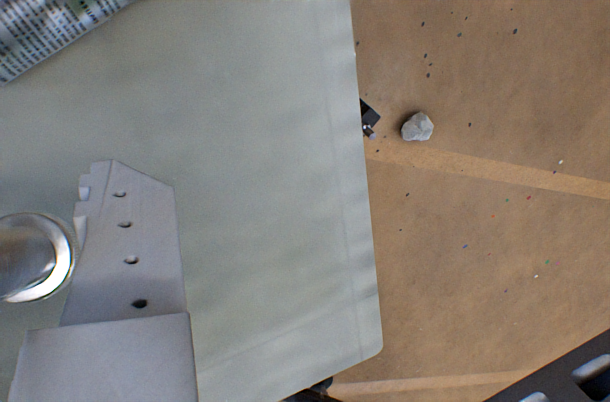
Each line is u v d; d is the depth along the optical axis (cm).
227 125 22.0
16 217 11.9
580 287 222.7
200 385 29.1
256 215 24.8
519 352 230.5
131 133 20.6
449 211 169.3
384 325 185.8
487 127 157.3
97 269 8.6
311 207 25.8
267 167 23.7
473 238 180.4
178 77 20.2
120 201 10.2
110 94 19.6
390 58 133.2
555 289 216.1
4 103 18.4
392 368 200.6
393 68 135.0
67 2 15.6
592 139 178.0
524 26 143.9
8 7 15.1
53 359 6.0
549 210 188.5
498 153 164.5
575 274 216.1
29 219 12.0
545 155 173.2
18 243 9.2
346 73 22.9
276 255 26.5
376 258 167.4
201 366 28.4
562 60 155.3
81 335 6.2
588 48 156.8
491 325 211.5
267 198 24.6
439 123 149.6
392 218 161.3
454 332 204.2
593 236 207.3
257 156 23.3
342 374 190.8
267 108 22.3
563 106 165.0
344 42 22.1
